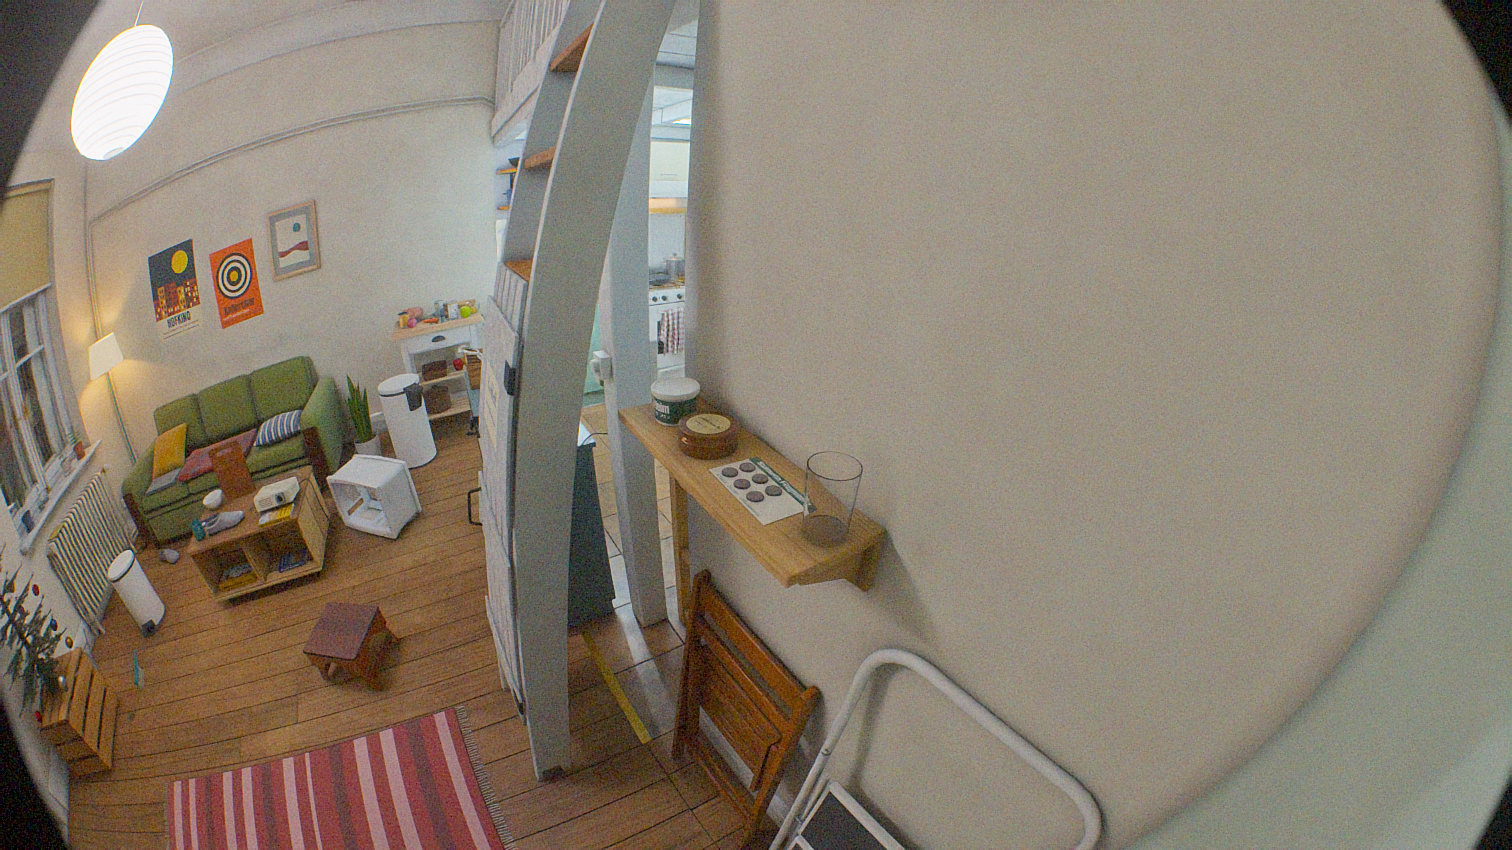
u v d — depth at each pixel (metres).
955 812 0.637
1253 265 0.229
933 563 0.582
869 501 0.651
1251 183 0.207
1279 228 0.201
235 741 0.940
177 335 1.726
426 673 1.587
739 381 0.839
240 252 1.925
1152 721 0.360
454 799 1.164
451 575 2.094
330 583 1.859
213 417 2.033
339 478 2.059
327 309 2.605
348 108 2.027
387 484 2.140
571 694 1.654
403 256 2.844
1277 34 0.126
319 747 1.129
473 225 3.085
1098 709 0.416
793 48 0.523
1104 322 0.350
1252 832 0.165
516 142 2.971
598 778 1.370
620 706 1.640
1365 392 0.171
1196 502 0.312
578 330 0.846
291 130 1.803
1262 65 0.153
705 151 0.746
